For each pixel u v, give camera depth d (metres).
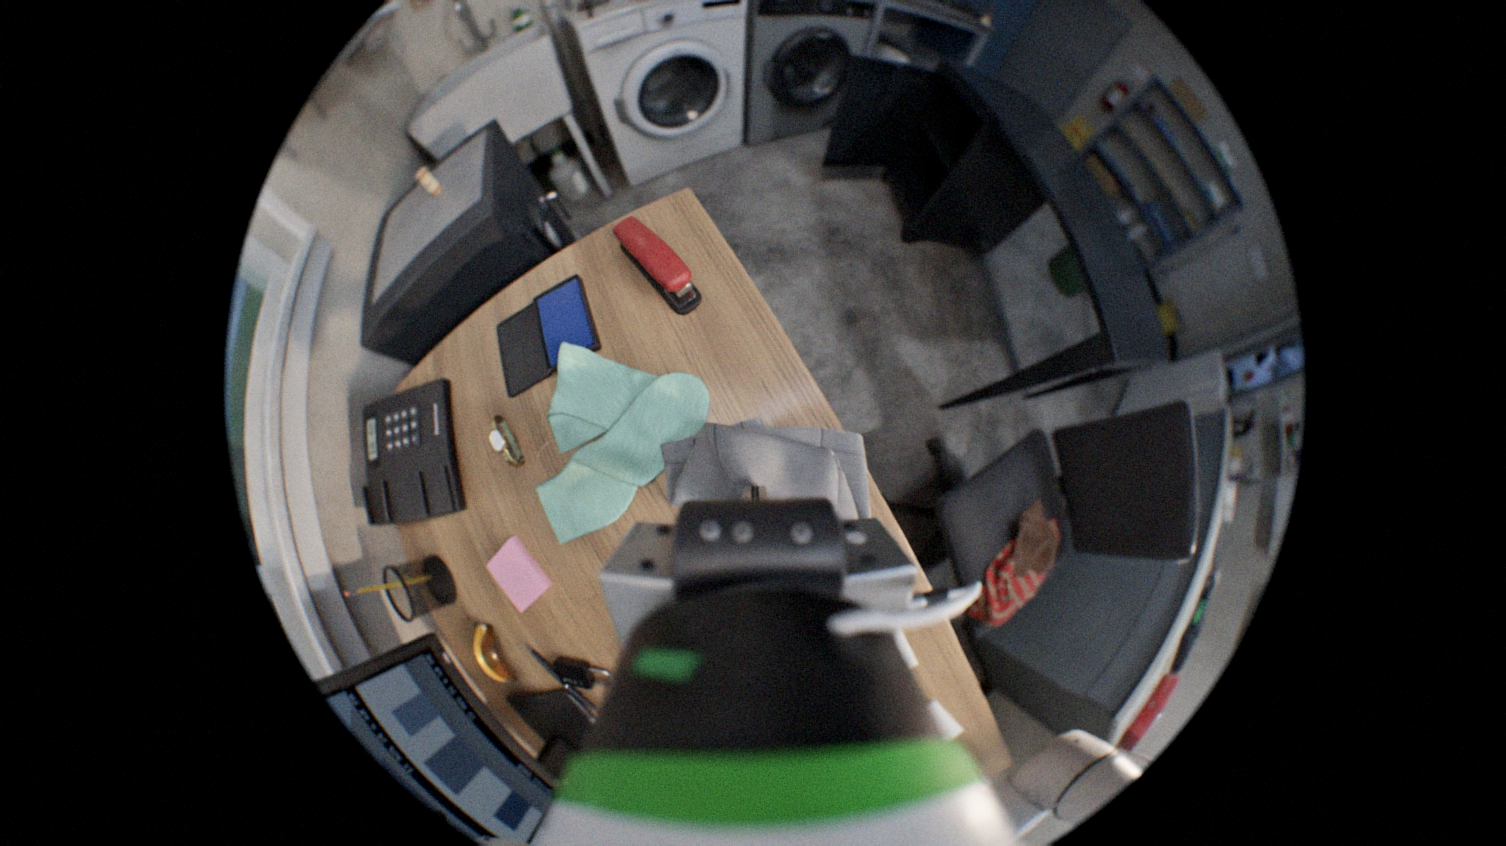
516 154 0.512
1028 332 1.248
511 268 0.456
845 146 1.086
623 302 0.353
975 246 1.323
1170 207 0.921
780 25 0.698
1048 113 1.514
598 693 0.248
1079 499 0.558
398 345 0.356
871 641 0.061
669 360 0.343
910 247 1.275
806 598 0.073
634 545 0.121
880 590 0.102
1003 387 0.768
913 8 0.666
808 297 1.181
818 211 1.276
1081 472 0.550
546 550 0.287
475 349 0.327
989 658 0.759
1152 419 0.335
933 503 1.054
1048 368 0.594
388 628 0.130
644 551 0.117
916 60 1.135
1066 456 0.598
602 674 0.257
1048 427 1.155
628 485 0.309
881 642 0.062
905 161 1.213
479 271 0.404
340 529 0.131
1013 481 0.623
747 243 1.214
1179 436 0.262
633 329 0.347
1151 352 0.415
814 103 1.142
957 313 1.224
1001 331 1.230
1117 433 0.434
